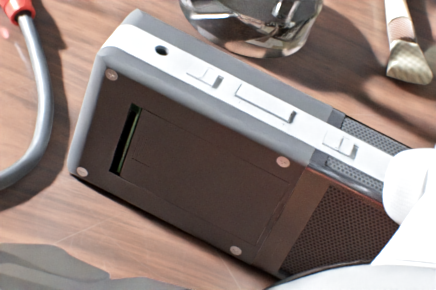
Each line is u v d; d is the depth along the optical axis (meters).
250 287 0.317
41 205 0.313
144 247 0.314
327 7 0.442
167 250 0.316
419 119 0.406
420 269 0.093
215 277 0.315
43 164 0.325
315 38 0.422
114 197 0.325
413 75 0.413
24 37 0.358
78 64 0.364
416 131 0.400
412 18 0.457
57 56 0.363
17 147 0.327
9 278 0.137
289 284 0.086
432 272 0.092
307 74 0.403
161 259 0.313
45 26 0.373
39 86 0.343
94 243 0.309
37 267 0.145
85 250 0.306
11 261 0.151
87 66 0.365
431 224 0.122
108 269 0.304
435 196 0.130
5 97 0.341
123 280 0.146
